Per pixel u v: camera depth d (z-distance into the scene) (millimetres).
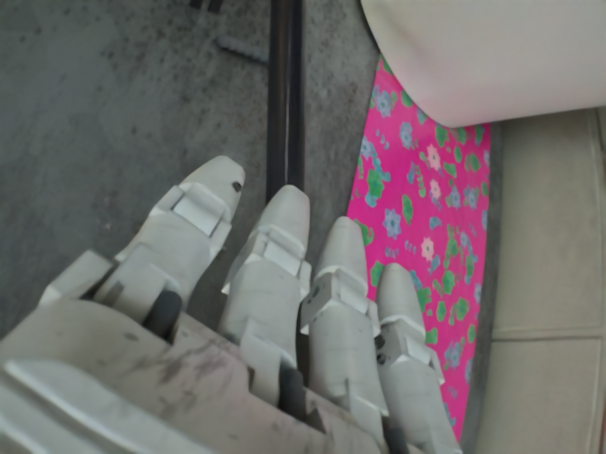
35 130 161
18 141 155
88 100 179
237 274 90
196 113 220
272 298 81
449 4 288
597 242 406
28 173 158
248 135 242
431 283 356
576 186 447
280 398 58
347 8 327
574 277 410
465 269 403
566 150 473
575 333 389
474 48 299
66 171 170
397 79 357
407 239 338
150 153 199
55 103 168
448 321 370
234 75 240
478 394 405
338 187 290
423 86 350
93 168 179
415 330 116
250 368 60
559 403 367
